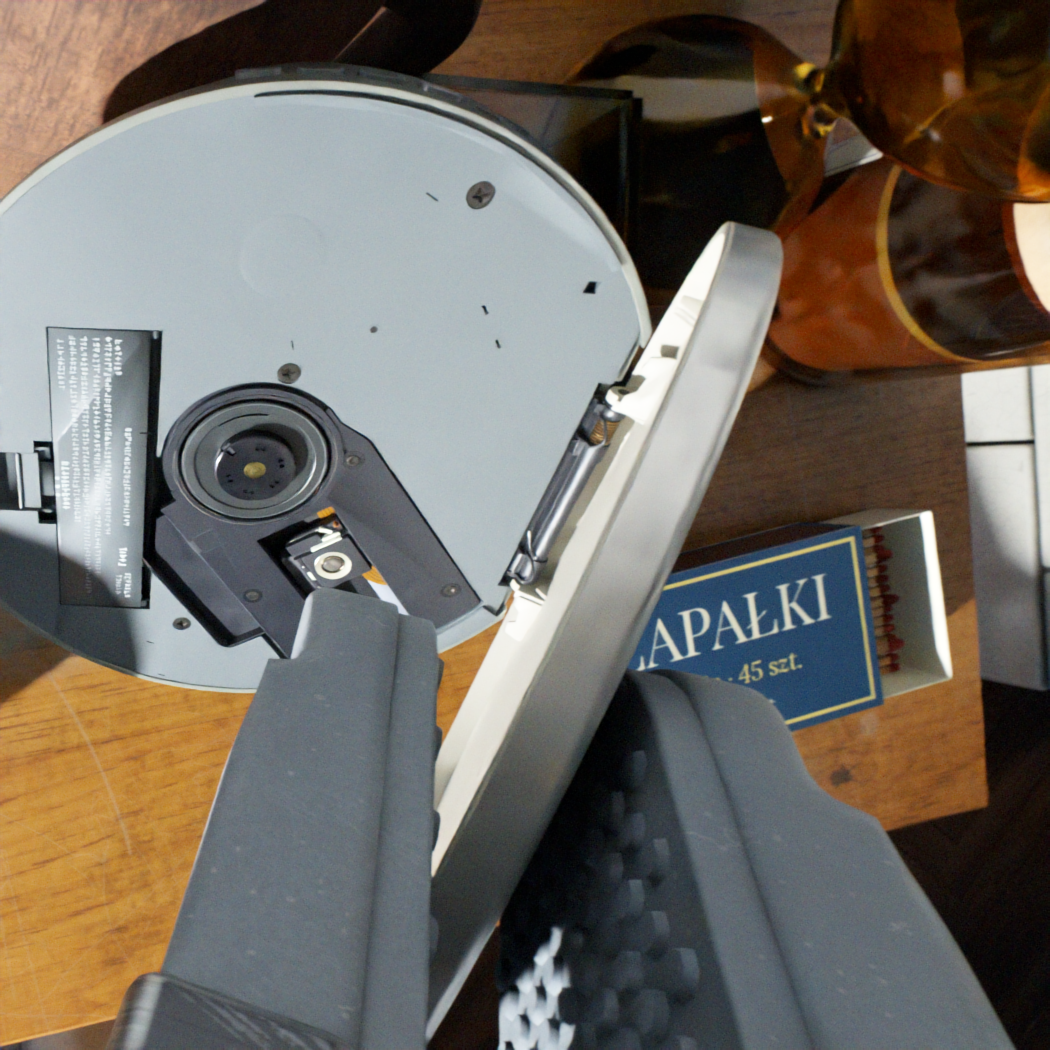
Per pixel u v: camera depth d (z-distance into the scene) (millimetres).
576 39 286
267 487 162
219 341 145
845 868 52
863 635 292
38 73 136
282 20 130
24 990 276
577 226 129
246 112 122
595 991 62
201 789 282
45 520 175
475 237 131
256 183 128
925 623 304
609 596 63
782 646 288
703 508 305
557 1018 66
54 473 170
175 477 164
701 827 55
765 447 307
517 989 79
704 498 305
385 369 147
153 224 133
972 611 326
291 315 141
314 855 50
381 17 216
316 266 136
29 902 275
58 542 178
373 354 145
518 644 178
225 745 282
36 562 182
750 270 78
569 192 126
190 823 282
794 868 51
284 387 151
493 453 156
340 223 131
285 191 129
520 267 134
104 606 189
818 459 311
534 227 129
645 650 279
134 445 161
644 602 63
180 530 173
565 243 131
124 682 275
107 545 177
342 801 54
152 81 137
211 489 166
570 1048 64
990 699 1463
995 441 782
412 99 119
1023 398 746
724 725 62
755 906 50
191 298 141
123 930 280
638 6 289
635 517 65
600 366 143
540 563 169
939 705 326
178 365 149
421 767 58
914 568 304
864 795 323
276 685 63
